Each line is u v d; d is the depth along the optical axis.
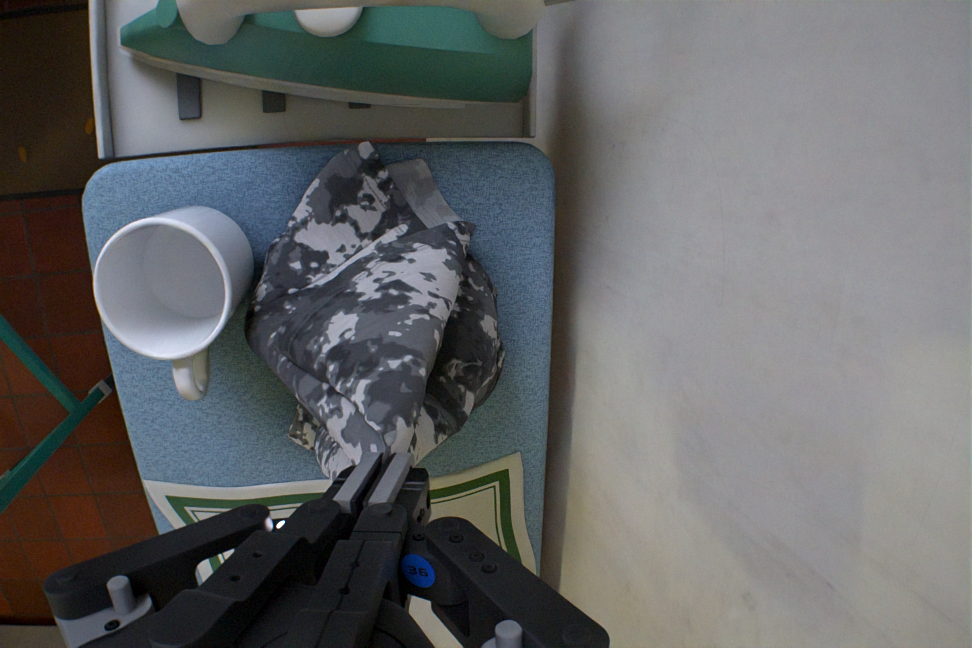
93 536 1.281
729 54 0.241
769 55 0.215
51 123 0.964
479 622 0.110
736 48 0.235
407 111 0.374
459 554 0.119
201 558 0.119
